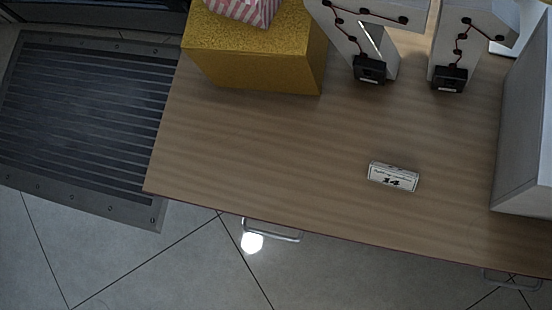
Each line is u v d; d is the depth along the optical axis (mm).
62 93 1652
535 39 684
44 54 1708
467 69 847
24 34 1755
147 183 1010
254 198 959
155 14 1457
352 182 928
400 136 929
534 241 836
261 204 954
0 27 1804
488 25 677
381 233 898
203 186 985
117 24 1608
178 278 1429
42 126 1639
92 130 1590
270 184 959
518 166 695
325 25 812
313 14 785
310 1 743
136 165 1529
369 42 822
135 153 1540
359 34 804
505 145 814
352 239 906
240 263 1403
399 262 1318
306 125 970
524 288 908
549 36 615
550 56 609
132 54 1622
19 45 1748
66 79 1659
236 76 943
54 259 1525
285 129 977
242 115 1001
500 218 859
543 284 1222
